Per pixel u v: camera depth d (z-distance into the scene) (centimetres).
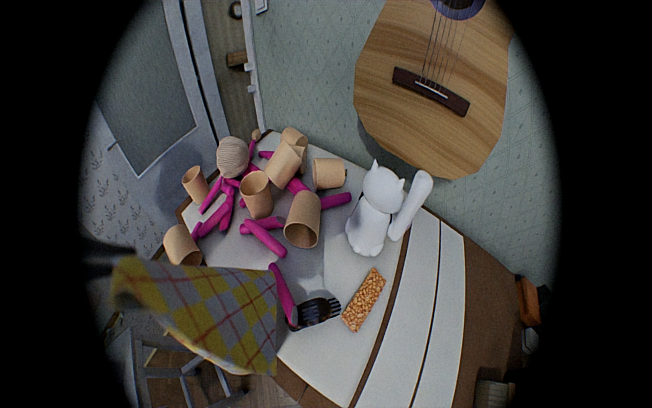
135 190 63.5
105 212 46.2
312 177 48.2
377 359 21.4
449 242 34.9
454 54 14.1
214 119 115.4
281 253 31.3
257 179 38.2
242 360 7.5
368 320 25.8
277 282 26.0
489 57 10.1
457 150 22.6
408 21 15.7
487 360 15.7
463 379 15.6
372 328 24.9
